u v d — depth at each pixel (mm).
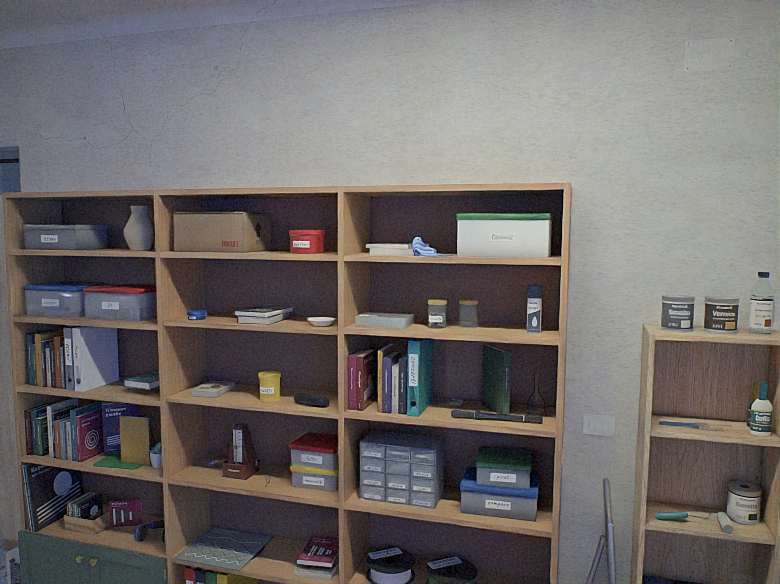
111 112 2950
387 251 2291
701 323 2293
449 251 2523
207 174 2831
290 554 2721
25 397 2900
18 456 2886
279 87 2690
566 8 2326
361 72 2578
